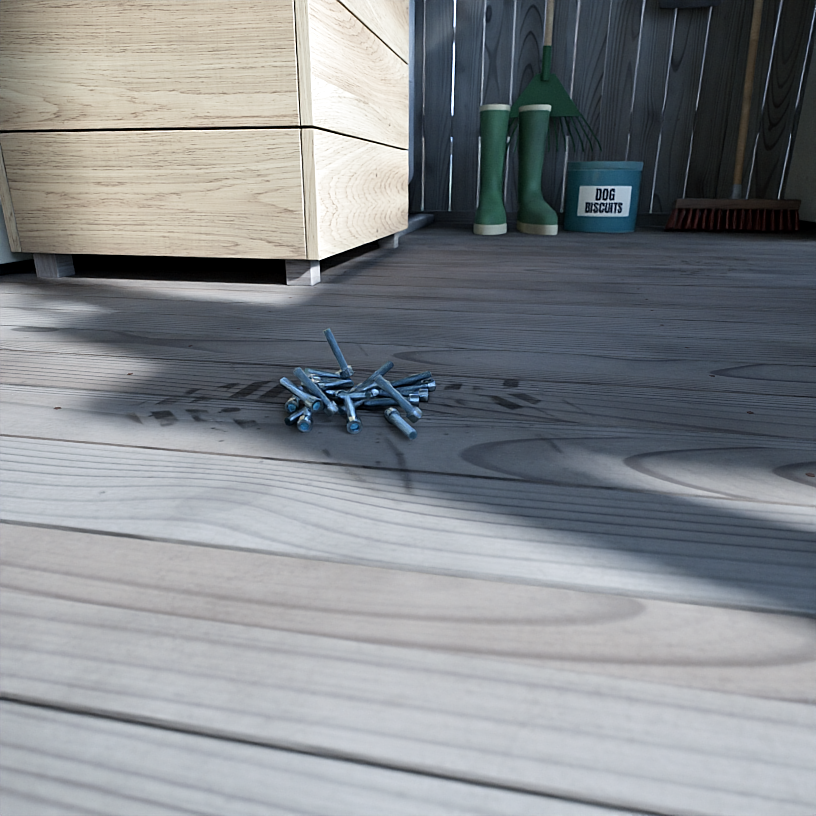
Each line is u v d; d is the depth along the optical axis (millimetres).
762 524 279
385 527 276
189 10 805
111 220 921
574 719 178
